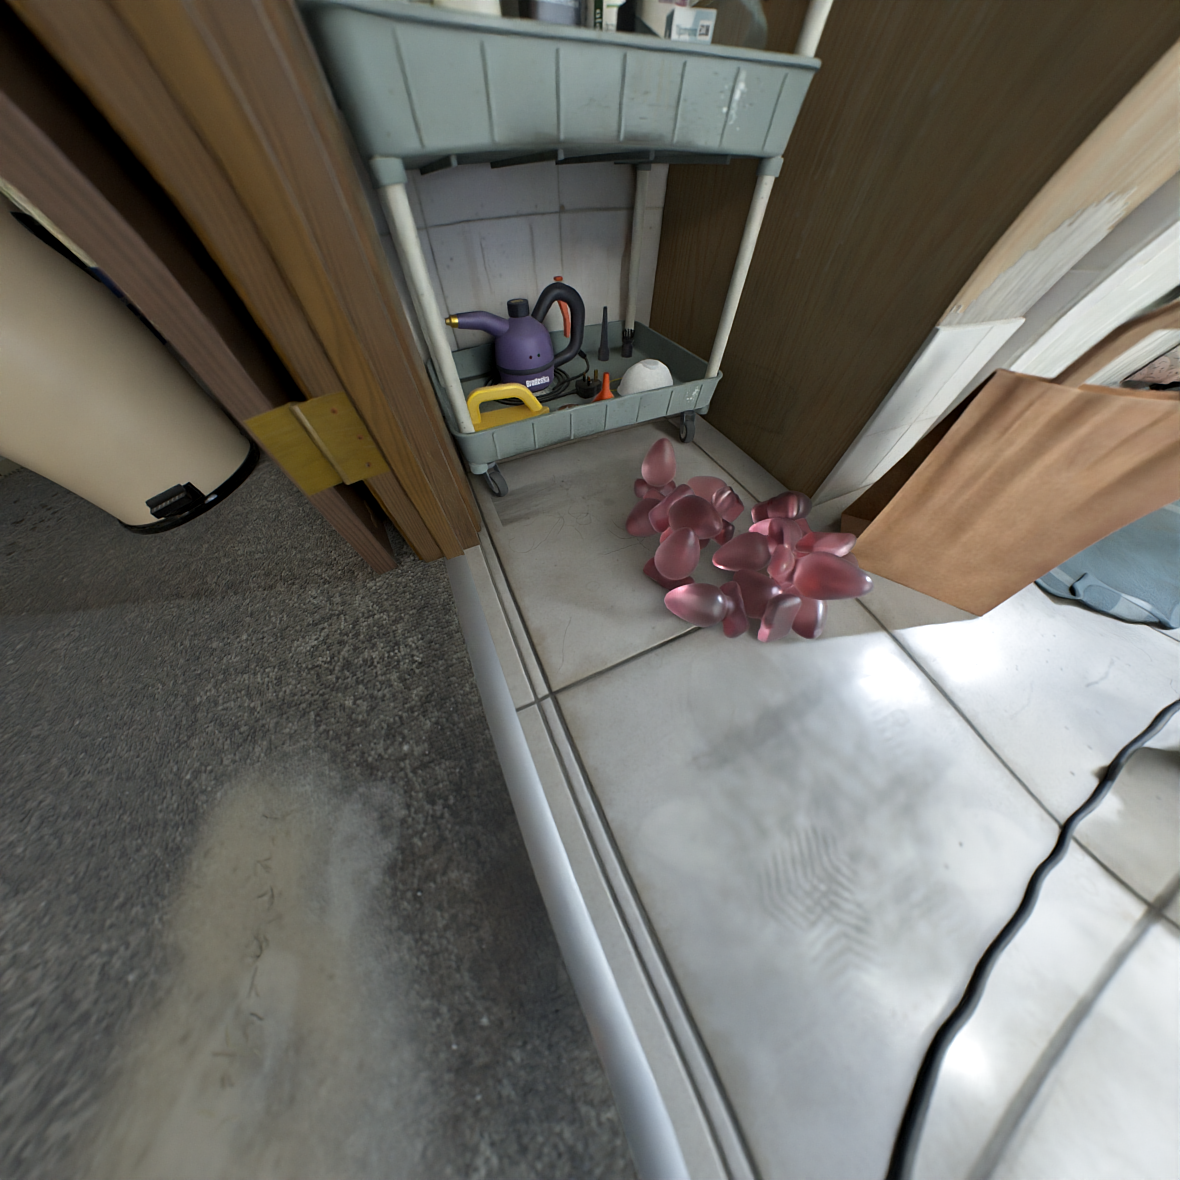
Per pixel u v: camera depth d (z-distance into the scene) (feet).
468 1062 0.738
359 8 0.571
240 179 0.518
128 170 0.650
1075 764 1.079
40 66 0.585
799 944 0.867
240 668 1.393
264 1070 0.718
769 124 0.949
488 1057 0.744
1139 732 1.134
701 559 1.692
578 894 0.966
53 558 1.842
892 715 1.235
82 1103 0.712
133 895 0.913
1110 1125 0.680
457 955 0.877
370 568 1.701
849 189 1.074
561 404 2.025
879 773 1.122
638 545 1.750
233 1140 0.668
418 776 1.161
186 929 0.871
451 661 1.409
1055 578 1.573
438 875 0.994
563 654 1.420
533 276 1.997
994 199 0.808
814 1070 0.710
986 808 1.024
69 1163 0.678
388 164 0.746
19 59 0.541
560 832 1.065
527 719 1.273
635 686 1.339
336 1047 0.744
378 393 0.962
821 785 1.114
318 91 0.557
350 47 0.595
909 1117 0.663
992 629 1.429
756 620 1.493
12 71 0.504
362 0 0.564
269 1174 0.645
